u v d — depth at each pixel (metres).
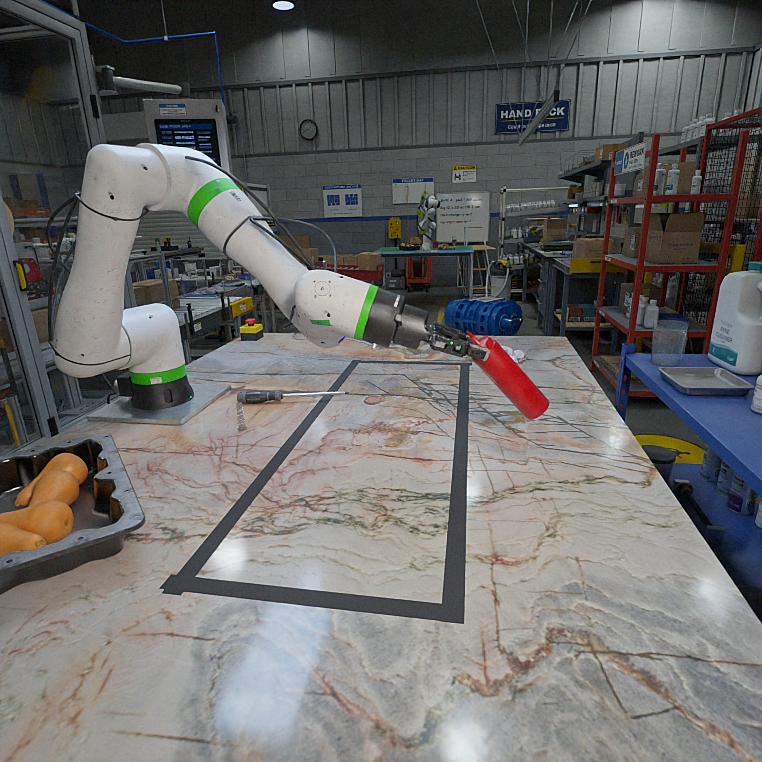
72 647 0.577
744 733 0.458
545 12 7.759
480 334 5.292
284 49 8.499
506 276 6.144
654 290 3.669
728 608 0.602
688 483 1.451
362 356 1.723
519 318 5.300
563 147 8.323
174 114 2.776
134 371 1.246
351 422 1.180
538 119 4.509
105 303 1.017
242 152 9.185
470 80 8.245
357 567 0.695
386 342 0.889
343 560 0.710
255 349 1.860
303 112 8.803
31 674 0.543
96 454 0.968
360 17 8.172
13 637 0.593
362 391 1.384
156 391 1.257
